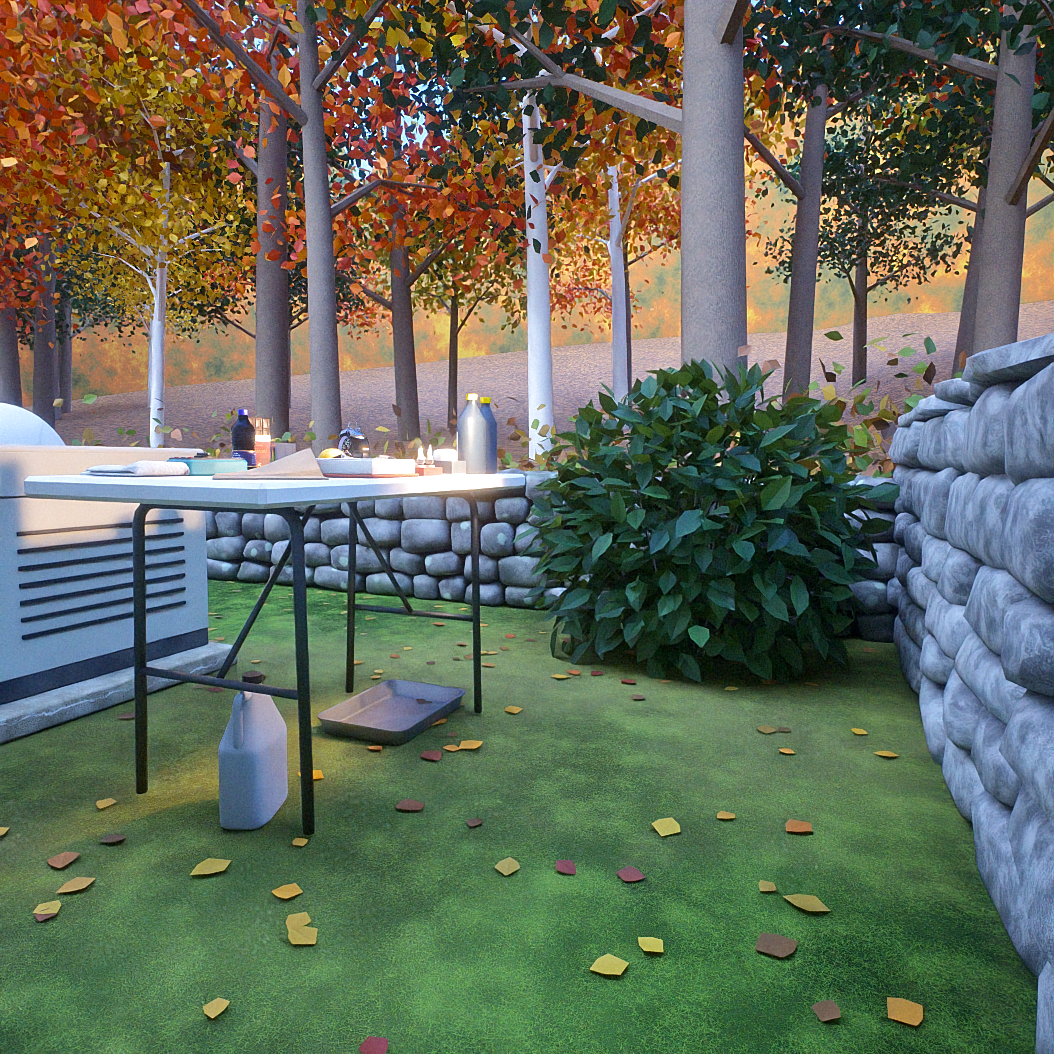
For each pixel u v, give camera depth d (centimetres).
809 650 316.9
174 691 250.8
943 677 206.2
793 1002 110.1
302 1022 104.9
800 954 120.8
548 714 233.0
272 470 163.8
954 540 187.1
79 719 223.2
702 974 115.8
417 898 134.8
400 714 229.5
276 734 164.9
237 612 378.4
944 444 208.9
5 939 121.9
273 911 130.4
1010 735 115.4
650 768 193.1
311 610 385.8
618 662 294.1
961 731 162.6
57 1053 98.9
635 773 189.9
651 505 335.8
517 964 117.5
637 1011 107.8
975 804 146.7
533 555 393.6
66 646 229.4
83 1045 100.3
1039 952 111.6
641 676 275.4
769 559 297.2
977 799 146.8
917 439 272.9
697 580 264.6
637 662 294.5
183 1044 100.7
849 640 335.8
